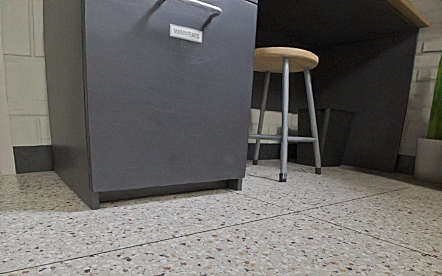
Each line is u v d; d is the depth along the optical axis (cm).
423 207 72.1
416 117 132.0
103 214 55.9
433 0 115.2
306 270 36.4
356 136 155.1
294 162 163.2
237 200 70.6
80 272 33.7
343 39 145.2
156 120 59.0
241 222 54.3
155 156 61.3
